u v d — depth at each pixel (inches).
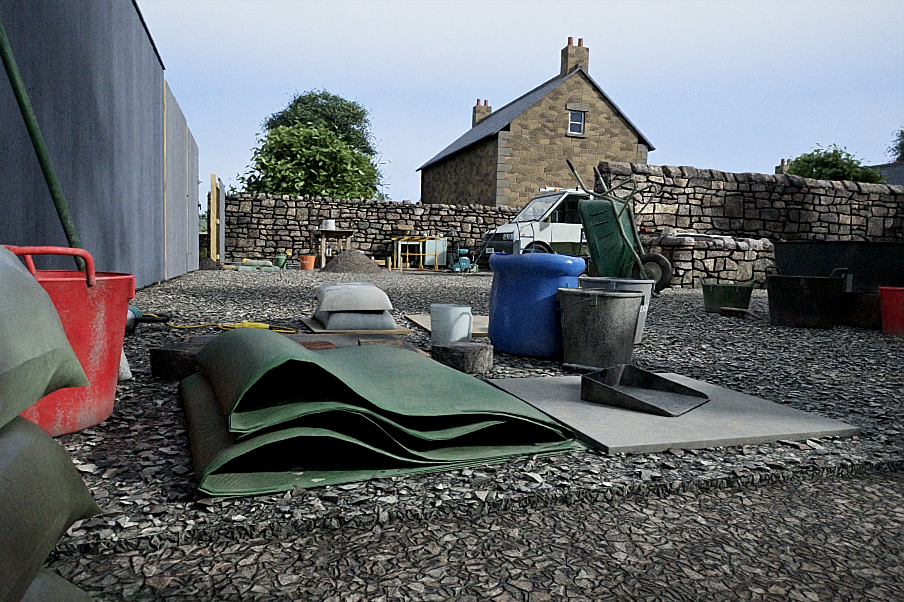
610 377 61.63
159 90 205.11
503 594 26.32
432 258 620.95
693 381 67.09
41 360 16.42
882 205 449.29
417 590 26.44
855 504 37.44
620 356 74.59
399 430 44.75
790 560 30.09
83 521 30.64
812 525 34.23
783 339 113.03
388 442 41.40
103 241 129.51
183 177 277.55
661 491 38.05
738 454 44.29
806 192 427.61
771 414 53.27
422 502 34.05
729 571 28.84
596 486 37.03
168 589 25.96
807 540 32.34
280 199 596.41
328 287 110.30
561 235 554.87
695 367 80.06
